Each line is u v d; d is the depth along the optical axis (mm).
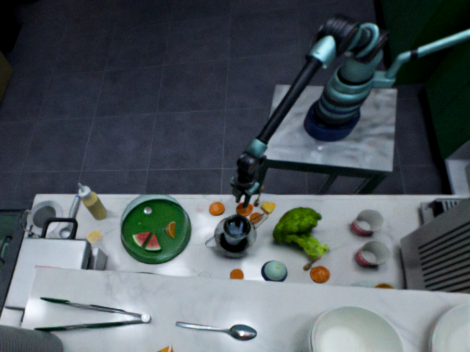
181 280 505
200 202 1023
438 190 1741
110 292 523
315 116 984
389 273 832
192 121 2267
